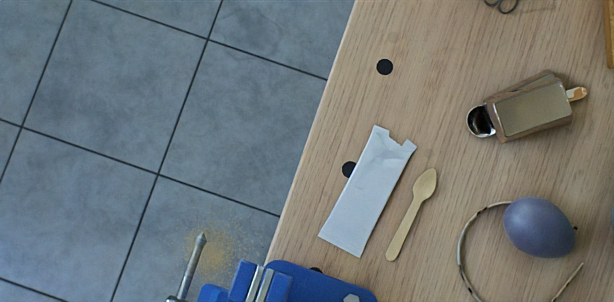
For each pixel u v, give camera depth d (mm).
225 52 1868
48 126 1840
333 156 969
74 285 1792
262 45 1871
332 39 1875
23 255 1800
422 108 978
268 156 1836
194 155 1835
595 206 964
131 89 1854
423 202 963
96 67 1860
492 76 985
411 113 977
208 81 1858
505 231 931
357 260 953
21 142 1835
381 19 993
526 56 988
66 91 1852
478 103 980
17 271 1795
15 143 1836
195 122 1845
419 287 949
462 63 986
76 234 1808
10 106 1845
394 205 962
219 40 1872
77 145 1837
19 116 1843
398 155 964
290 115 1850
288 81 1860
